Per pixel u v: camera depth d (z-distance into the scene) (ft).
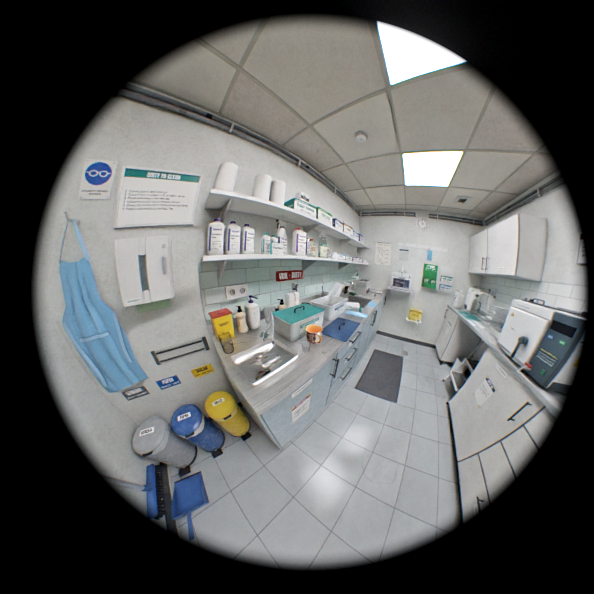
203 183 1.352
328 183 4.075
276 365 1.659
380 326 7.578
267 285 3.146
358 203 6.182
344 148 2.228
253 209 2.118
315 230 4.123
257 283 2.913
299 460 1.376
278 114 1.088
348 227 4.853
